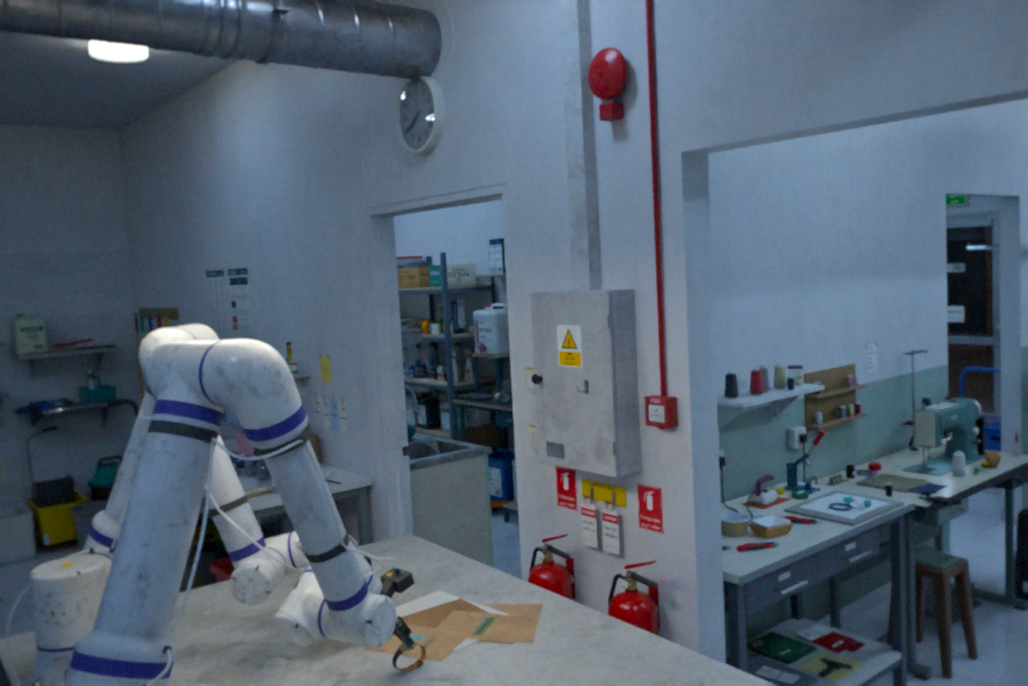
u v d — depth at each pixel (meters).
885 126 4.327
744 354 3.645
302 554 2.147
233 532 2.018
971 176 4.950
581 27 2.626
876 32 1.955
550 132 2.829
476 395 6.545
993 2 1.761
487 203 6.754
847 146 4.109
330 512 1.619
